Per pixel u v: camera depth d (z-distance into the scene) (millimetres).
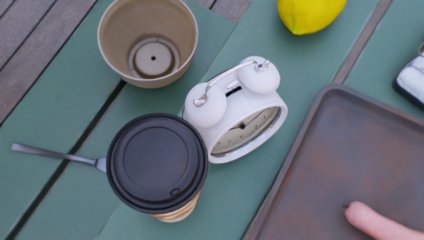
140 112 903
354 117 589
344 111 592
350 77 606
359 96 580
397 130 584
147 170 404
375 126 586
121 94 914
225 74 458
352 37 622
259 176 571
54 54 1414
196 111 479
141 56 918
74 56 938
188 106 486
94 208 852
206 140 504
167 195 396
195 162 404
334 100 595
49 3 1462
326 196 562
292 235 550
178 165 405
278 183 550
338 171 570
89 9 1458
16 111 906
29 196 860
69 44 945
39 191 863
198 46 941
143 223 557
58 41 1425
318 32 625
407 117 571
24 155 882
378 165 572
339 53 616
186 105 488
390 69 608
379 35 622
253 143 569
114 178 412
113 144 420
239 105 488
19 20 1446
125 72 895
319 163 573
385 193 562
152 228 555
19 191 863
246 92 495
